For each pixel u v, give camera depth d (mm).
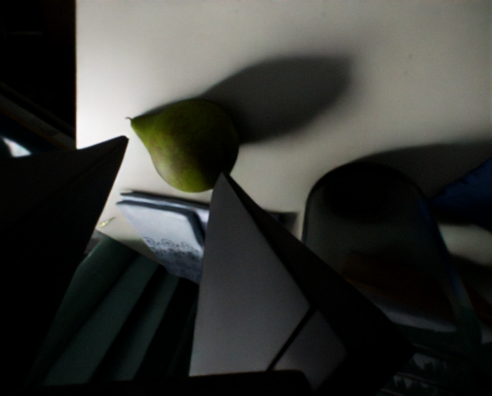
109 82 166
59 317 318
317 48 115
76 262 64
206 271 82
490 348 221
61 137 625
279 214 214
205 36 126
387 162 146
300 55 119
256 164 180
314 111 137
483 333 166
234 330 58
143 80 157
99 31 142
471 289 190
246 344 52
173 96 159
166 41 134
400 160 143
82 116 200
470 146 126
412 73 111
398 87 116
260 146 167
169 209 240
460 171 137
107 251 385
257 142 165
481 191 133
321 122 141
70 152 51
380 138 137
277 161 172
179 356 376
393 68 111
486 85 106
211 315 70
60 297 60
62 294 61
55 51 1146
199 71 141
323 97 130
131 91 166
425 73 109
